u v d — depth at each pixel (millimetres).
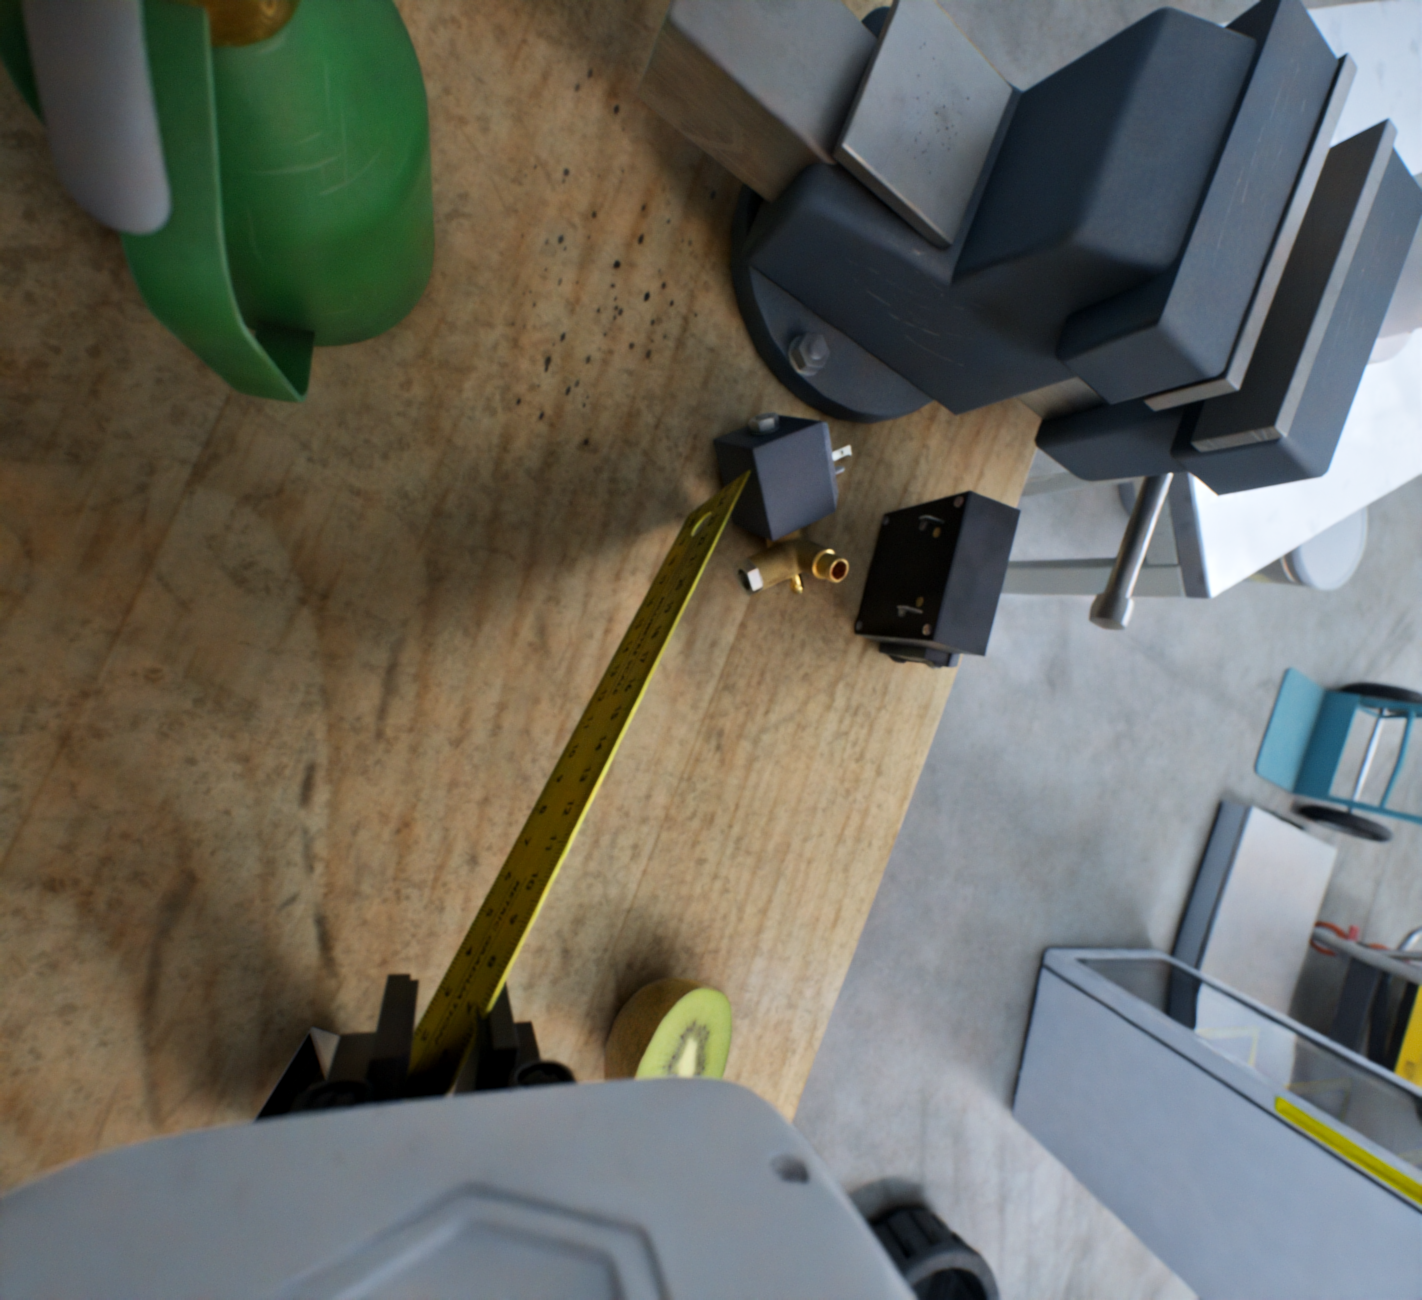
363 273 168
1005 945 1649
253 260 150
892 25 190
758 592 276
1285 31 181
